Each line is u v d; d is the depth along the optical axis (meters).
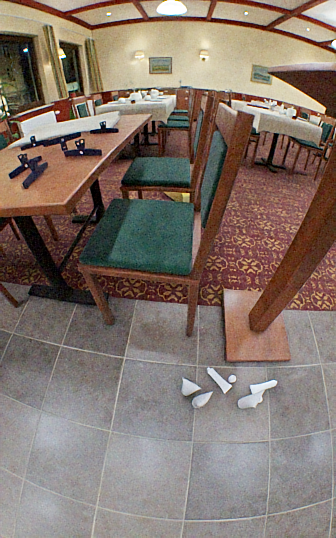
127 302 1.088
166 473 0.559
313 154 3.228
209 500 0.472
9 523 0.330
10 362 0.844
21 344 0.914
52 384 0.792
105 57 3.737
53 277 0.943
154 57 3.697
